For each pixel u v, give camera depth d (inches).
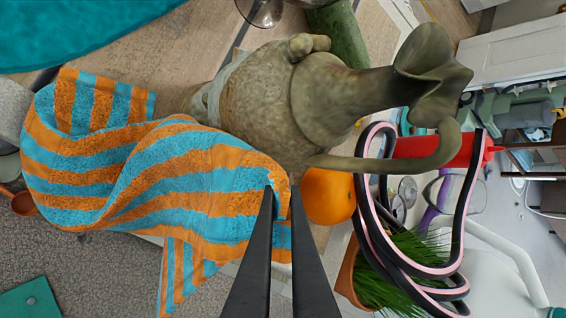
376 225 15.48
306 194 15.37
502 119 93.44
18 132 10.35
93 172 10.71
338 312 4.57
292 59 9.16
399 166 8.09
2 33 10.01
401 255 15.70
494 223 111.04
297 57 9.00
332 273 17.68
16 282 40.02
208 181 8.71
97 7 11.50
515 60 85.37
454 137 7.17
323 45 9.45
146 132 11.96
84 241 44.12
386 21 20.76
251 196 7.56
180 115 10.81
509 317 19.70
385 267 16.56
